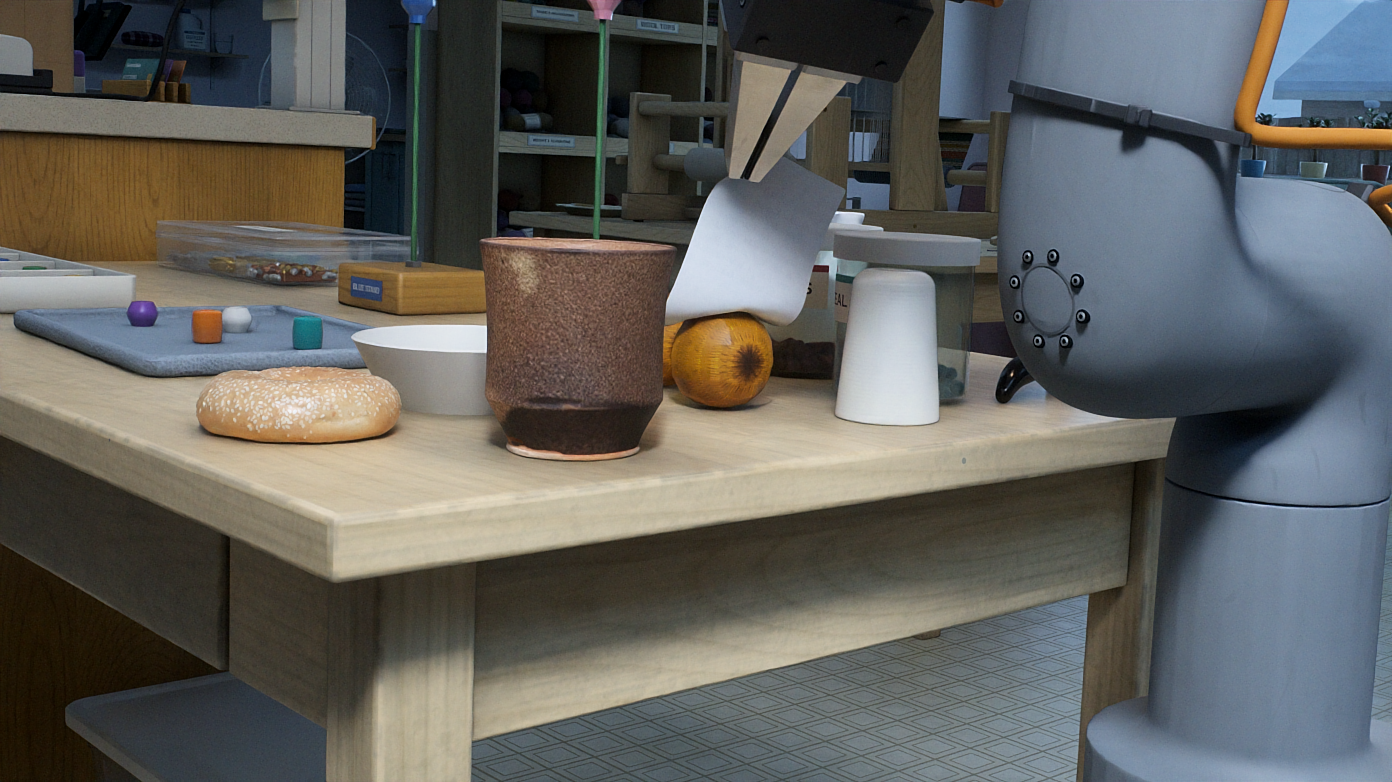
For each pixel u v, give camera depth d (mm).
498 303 712
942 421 886
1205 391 512
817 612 846
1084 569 1004
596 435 717
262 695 1589
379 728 661
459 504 629
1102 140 476
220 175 1743
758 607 816
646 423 740
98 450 746
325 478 656
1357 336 551
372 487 644
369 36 9999
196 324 1006
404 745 669
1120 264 480
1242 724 570
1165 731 592
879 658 2938
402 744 668
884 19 766
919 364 866
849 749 2475
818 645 849
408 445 736
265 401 717
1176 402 511
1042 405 967
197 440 722
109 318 1110
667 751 2427
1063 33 483
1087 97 475
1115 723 626
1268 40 454
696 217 3725
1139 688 1038
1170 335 487
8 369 898
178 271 1564
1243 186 536
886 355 860
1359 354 556
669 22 5389
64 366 920
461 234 5131
